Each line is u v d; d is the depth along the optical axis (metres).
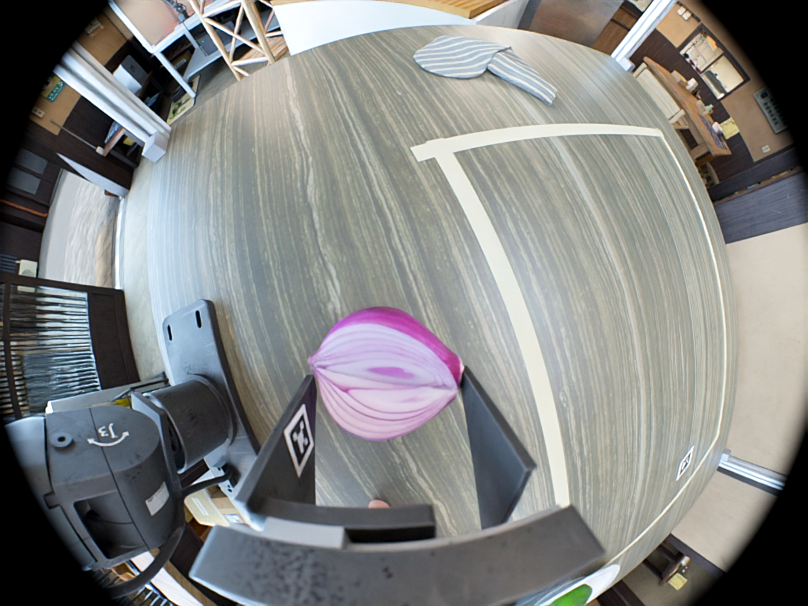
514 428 0.155
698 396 0.162
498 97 0.177
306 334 0.156
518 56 0.183
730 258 0.237
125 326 0.864
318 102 0.171
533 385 0.157
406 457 0.151
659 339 0.164
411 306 0.159
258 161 0.165
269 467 0.055
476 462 0.091
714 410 0.161
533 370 0.158
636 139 0.186
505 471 0.062
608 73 0.202
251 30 0.859
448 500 0.149
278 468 0.060
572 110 0.181
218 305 0.155
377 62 0.177
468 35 0.189
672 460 0.153
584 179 0.173
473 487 0.150
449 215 0.165
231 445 0.137
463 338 0.159
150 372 0.881
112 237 0.922
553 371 0.159
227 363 0.150
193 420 0.100
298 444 0.080
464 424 0.154
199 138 0.166
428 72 0.177
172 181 0.162
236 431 0.138
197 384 0.128
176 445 0.085
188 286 0.155
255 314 0.156
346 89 0.173
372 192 0.164
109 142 0.562
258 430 0.149
